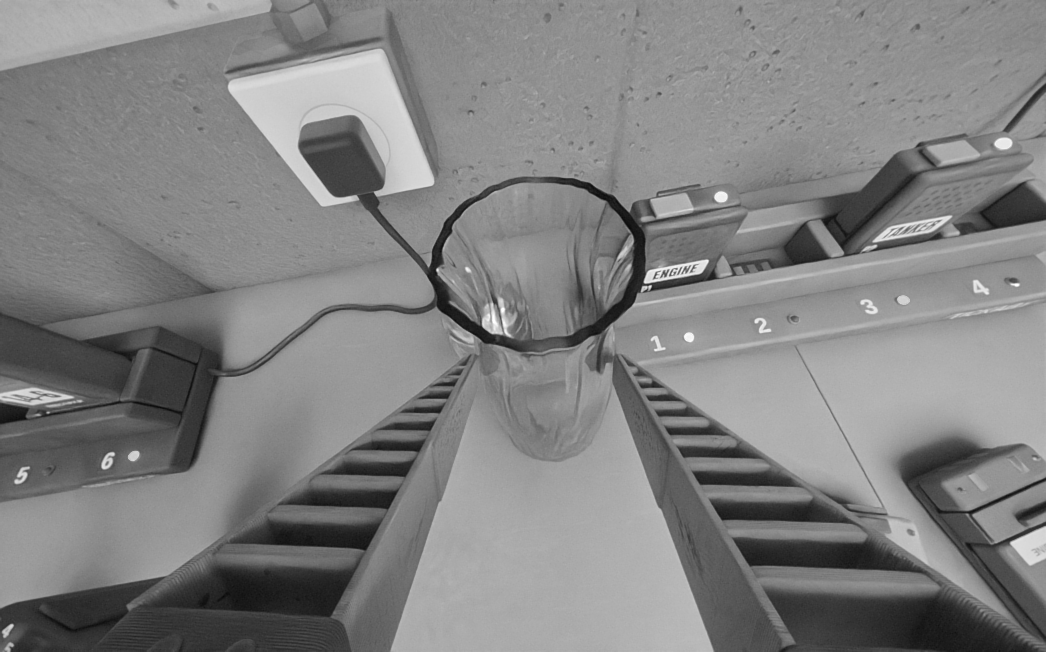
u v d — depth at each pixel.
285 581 0.067
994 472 0.216
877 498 0.240
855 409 0.266
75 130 0.236
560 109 0.269
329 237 0.349
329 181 0.212
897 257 0.254
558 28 0.224
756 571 0.060
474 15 0.212
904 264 0.260
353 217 0.332
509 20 0.217
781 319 0.278
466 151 0.289
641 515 0.251
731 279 0.261
